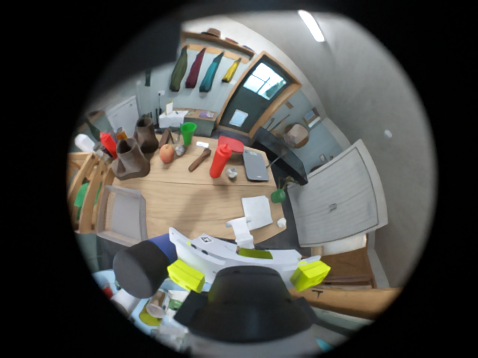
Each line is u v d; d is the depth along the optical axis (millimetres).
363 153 494
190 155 340
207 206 301
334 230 936
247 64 468
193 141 375
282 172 2440
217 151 250
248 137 2290
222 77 643
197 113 1024
